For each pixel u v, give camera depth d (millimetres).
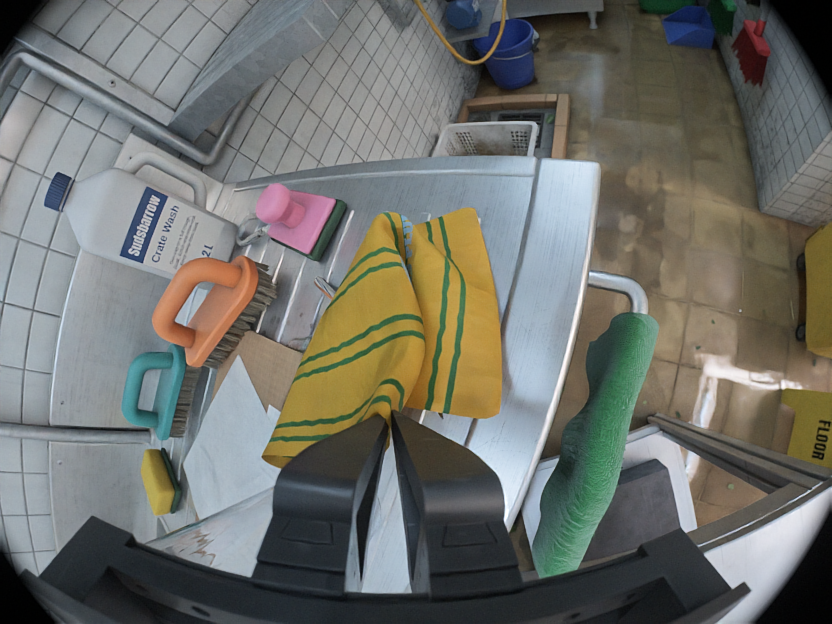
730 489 510
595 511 156
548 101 1025
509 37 1115
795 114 355
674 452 550
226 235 378
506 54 1018
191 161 441
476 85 1334
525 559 761
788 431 448
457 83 1169
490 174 226
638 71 922
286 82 549
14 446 226
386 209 271
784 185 463
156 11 282
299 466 65
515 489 160
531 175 207
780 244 560
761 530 119
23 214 227
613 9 1028
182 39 342
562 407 854
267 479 254
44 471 266
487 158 227
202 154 424
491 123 922
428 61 956
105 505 348
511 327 188
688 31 793
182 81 375
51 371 291
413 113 959
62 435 286
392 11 732
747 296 612
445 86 1092
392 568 184
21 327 246
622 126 932
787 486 136
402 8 762
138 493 410
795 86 321
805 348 466
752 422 528
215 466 303
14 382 236
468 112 1250
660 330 752
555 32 1182
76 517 294
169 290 248
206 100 292
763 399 523
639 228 845
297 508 57
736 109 674
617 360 176
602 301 867
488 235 216
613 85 976
